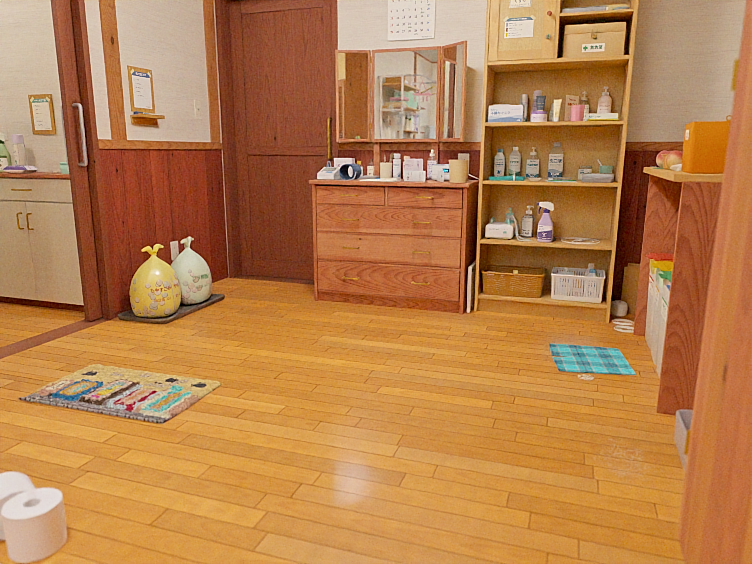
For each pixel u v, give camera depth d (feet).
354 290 11.750
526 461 5.850
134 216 11.139
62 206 10.661
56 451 6.013
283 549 4.543
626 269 10.947
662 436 6.373
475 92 11.578
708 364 3.945
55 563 4.382
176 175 12.217
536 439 6.297
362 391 7.545
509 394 7.466
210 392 7.487
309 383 7.806
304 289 13.119
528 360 8.690
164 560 4.417
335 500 5.184
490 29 10.226
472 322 10.617
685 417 6.238
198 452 6.004
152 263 10.634
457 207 10.730
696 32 10.174
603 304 10.623
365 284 11.645
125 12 10.583
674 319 6.669
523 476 5.578
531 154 11.204
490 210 11.868
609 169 10.739
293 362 8.574
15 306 11.605
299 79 13.080
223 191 13.886
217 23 13.036
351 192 11.344
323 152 13.218
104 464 5.767
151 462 5.807
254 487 5.381
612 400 7.297
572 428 6.551
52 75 11.081
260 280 14.019
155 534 4.716
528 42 10.088
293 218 13.834
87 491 5.309
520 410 7.005
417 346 9.298
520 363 8.563
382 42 11.973
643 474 5.620
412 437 6.334
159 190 11.753
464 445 6.165
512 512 5.020
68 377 7.829
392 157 12.069
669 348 6.750
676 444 6.126
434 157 11.948
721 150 6.268
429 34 11.605
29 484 4.797
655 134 10.699
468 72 11.544
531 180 10.642
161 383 7.646
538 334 9.932
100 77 10.146
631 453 6.011
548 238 10.741
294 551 4.521
